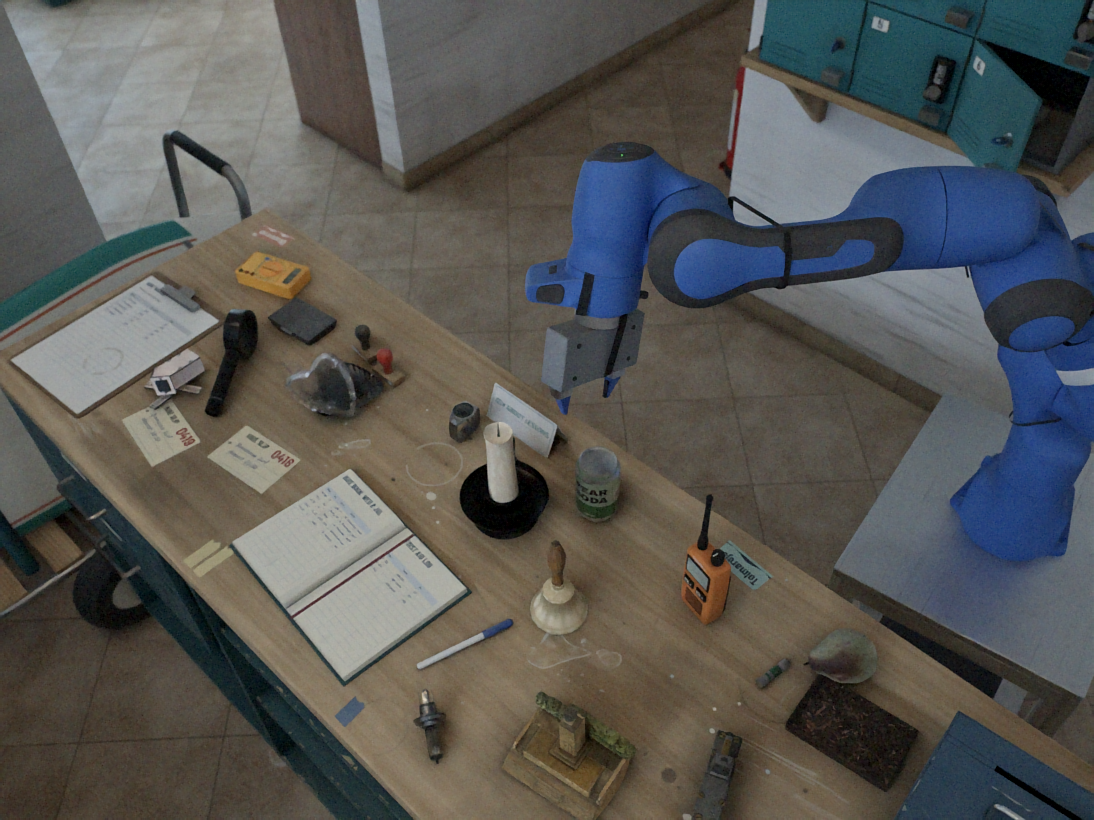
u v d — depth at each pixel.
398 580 1.432
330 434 1.638
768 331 3.133
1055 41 1.837
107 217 3.602
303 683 1.337
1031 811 1.113
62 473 1.866
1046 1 1.809
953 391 2.791
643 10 4.166
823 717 1.269
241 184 2.148
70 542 2.341
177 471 1.590
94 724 2.288
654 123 3.955
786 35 2.231
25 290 2.169
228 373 1.688
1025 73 2.154
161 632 2.447
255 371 1.740
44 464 2.297
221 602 1.425
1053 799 1.122
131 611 2.407
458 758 1.263
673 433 2.853
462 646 1.361
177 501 1.550
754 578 1.435
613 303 1.103
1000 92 1.887
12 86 2.472
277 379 1.726
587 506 1.473
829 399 2.931
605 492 1.445
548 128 3.945
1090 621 1.504
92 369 1.745
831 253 1.003
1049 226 1.104
